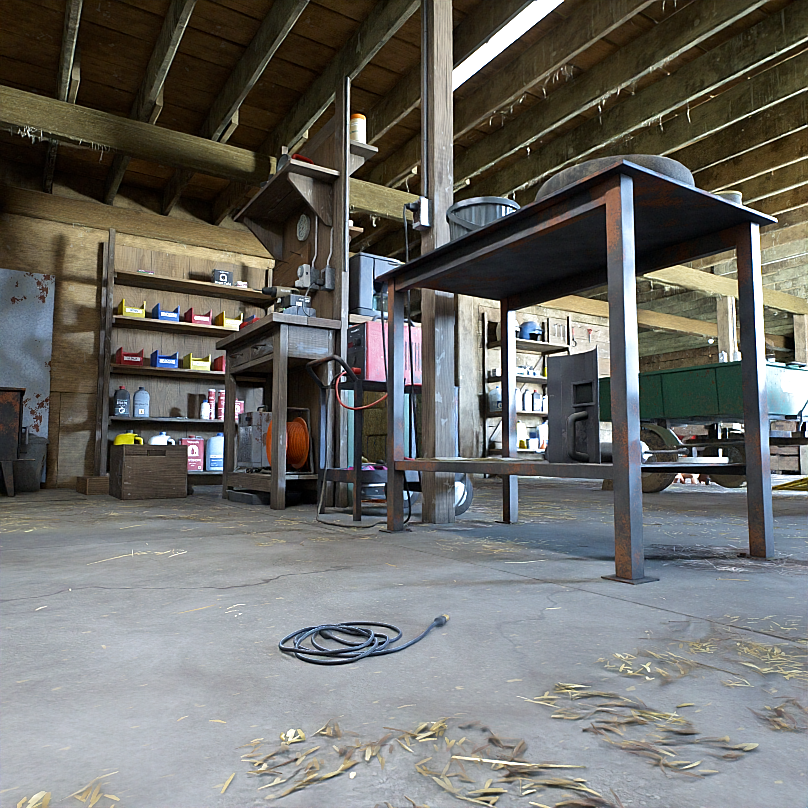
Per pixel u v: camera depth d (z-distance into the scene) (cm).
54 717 59.5
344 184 299.3
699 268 619.8
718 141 391.6
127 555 153.3
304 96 349.8
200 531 200.3
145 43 310.3
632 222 130.2
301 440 297.5
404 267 195.4
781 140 397.2
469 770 49.7
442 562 144.2
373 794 46.1
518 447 623.1
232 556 152.1
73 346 441.9
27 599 107.2
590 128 377.3
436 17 236.9
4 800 45.3
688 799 45.6
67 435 436.1
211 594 111.2
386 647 81.1
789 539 184.0
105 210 457.1
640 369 1236.3
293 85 345.3
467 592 113.2
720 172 431.0
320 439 260.3
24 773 49.1
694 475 519.7
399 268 196.9
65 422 436.0
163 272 477.2
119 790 46.6
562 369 161.7
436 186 231.4
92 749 53.1
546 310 698.5
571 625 91.6
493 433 642.5
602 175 130.5
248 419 322.5
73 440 437.9
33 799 45.1
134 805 44.7
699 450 836.2
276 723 58.2
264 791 46.5
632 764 50.7
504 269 197.4
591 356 153.4
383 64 327.0
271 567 137.5
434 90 234.0
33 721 58.6
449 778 48.4
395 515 199.4
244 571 132.9
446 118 236.2
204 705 62.3
